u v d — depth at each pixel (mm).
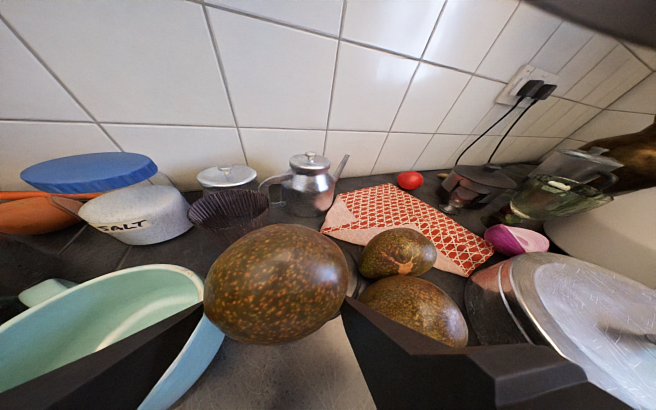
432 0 229
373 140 382
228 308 62
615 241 240
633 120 643
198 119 238
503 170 671
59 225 208
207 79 210
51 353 114
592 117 713
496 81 378
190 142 257
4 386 95
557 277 174
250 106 248
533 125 588
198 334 104
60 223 207
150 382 57
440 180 509
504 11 271
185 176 294
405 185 411
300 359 145
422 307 128
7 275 144
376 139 383
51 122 193
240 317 62
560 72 429
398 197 392
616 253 238
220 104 234
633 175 508
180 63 192
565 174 479
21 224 187
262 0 179
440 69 309
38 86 171
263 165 332
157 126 228
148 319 151
